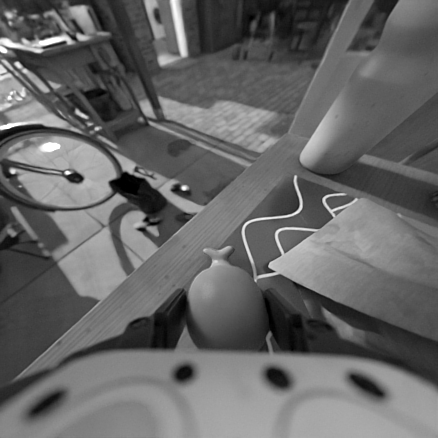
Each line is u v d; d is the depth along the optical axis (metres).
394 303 0.081
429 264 0.115
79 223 1.259
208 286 0.095
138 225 1.107
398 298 0.083
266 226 0.179
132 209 1.297
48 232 1.234
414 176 0.204
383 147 0.611
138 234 1.166
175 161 1.589
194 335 0.083
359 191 0.197
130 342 0.054
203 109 2.148
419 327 0.068
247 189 0.212
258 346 0.081
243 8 3.692
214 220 0.189
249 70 2.809
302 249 0.152
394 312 0.077
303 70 2.638
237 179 0.223
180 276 0.157
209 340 0.078
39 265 1.090
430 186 0.194
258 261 0.159
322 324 0.065
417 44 0.100
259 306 0.089
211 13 2.950
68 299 0.958
